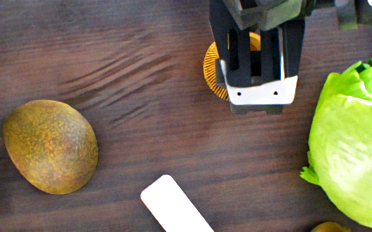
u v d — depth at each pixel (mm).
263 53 603
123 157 798
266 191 798
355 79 670
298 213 798
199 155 799
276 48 619
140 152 799
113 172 798
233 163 799
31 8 801
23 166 733
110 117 799
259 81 639
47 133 722
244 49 605
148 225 797
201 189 798
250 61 602
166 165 798
